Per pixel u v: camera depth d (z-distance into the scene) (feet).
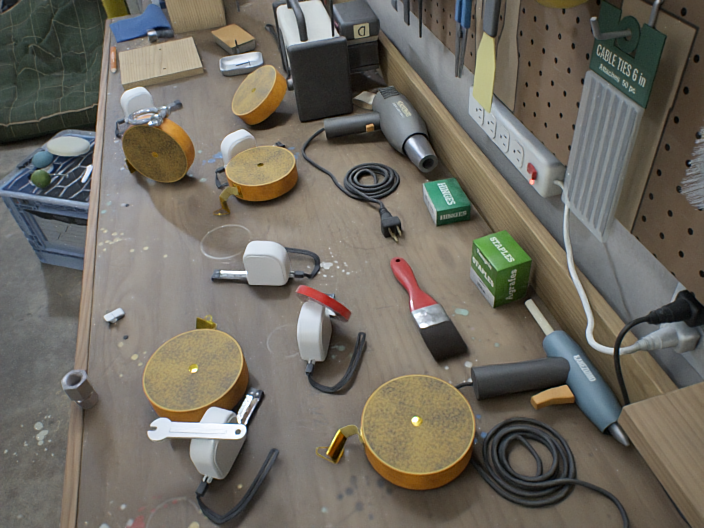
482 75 2.374
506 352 2.392
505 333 2.463
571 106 1.987
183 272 2.907
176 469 2.140
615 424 2.027
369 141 3.632
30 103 10.065
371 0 4.545
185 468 2.141
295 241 3.006
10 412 6.054
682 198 1.583
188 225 3.176
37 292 7.339
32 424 5.925
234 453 2.120
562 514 1.909
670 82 1.520
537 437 2.094
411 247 2.898
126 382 2.447
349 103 3.833
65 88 10.505
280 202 3.257
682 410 1.246
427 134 3.346
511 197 2.673
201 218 3.211
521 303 2.575
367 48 3.882
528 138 2.499
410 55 3.963
